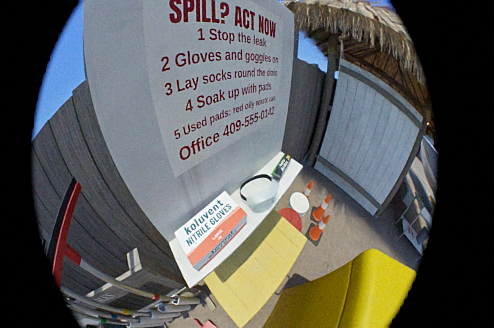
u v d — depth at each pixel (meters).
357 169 1.590
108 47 0.084
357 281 0.206
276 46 0.362
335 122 1.755
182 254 0.363
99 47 0.069
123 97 0.152
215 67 0.264
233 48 0.268
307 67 1.087
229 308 0.524
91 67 0.073
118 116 0.157
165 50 0.171
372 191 1.336
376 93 0.861
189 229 0.365
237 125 0.403
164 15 0.129
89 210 0.246
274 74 0.423
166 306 0.504
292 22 0.353
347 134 1.614
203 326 0.778
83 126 0.175
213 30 0.211
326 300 0.326
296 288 0.772
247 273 0.689
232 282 0.649
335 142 1.883
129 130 0.186
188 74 0.229
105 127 0.141
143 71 0.161
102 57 0.084
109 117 0.142
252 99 0.400
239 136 0.432
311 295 0.491
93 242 0.266
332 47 1.190
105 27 0.058
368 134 1.229
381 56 1.510
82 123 0.168
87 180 0.227
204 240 0.343
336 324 0.154
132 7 0.076
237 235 0.422
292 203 1.526
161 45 0.160
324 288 0.412
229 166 0.463
